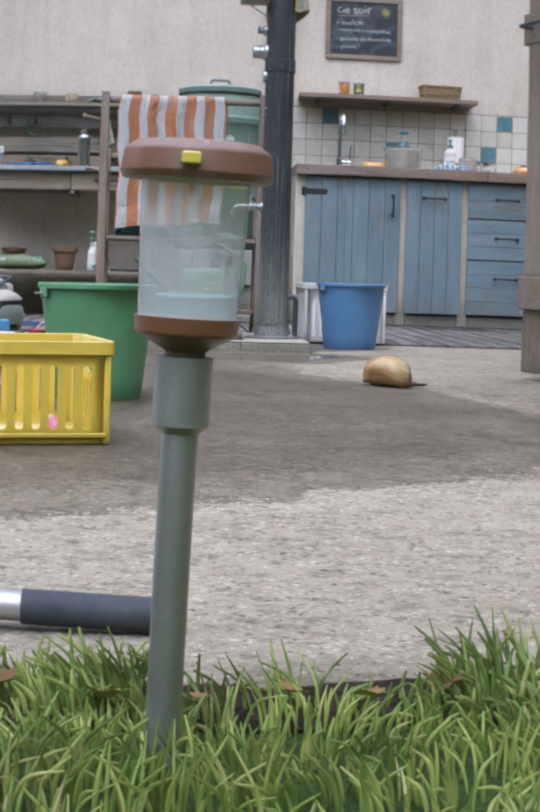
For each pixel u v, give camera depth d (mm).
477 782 846
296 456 2410
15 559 1490
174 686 890
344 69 9082
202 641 1186
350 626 1253
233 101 6200
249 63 9045
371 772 807
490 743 892
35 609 1186
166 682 888
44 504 1844
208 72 9036
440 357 5499
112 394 3315
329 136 9087
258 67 9051
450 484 2134
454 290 8624
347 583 1429
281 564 1514
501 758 923
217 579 1430
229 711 954
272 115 5675
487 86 9143
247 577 1444
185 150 825
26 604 1186
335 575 1466
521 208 8602
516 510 1907
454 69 9121
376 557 1566
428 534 1714
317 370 4546
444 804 793
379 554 1583
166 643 885
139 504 1871
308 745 903
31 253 9075
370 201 8548
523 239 8620
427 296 8618
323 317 5869
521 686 1011
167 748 779
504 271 8630
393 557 1568
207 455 2388
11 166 8468
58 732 867
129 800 768
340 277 8578
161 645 886
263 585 1409
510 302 8650
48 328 3335
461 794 855
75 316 3274
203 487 2036
